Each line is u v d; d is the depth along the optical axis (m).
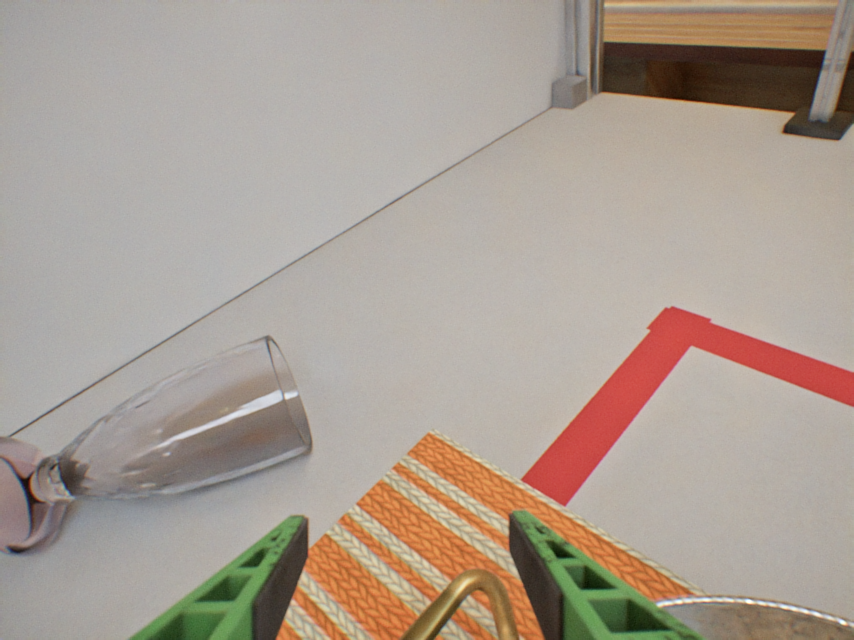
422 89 0.627
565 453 0.343
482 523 0.312
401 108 0.615
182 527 0.346
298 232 0.574
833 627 0.216
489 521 0.312
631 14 1.317
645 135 0.689
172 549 0.334
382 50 0.570
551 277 0.488
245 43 0.467
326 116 0.549
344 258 0.572
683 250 0.488
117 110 0.416
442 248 0.556
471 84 0.681
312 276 0.554
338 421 0.395
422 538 0.311
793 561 0.271
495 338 0.437
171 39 0.425
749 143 0.628
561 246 0.524
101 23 0.389
